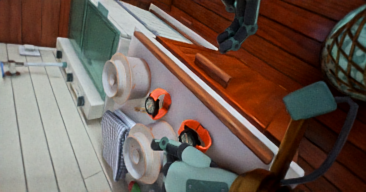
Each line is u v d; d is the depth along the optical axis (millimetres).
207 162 155
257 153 254
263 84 734
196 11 1361
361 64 643
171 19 1204
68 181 527
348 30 488
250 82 641
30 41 973
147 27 789
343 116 810
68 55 854
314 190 903
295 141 111
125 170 512
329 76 731
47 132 621
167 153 205
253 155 287
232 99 378
